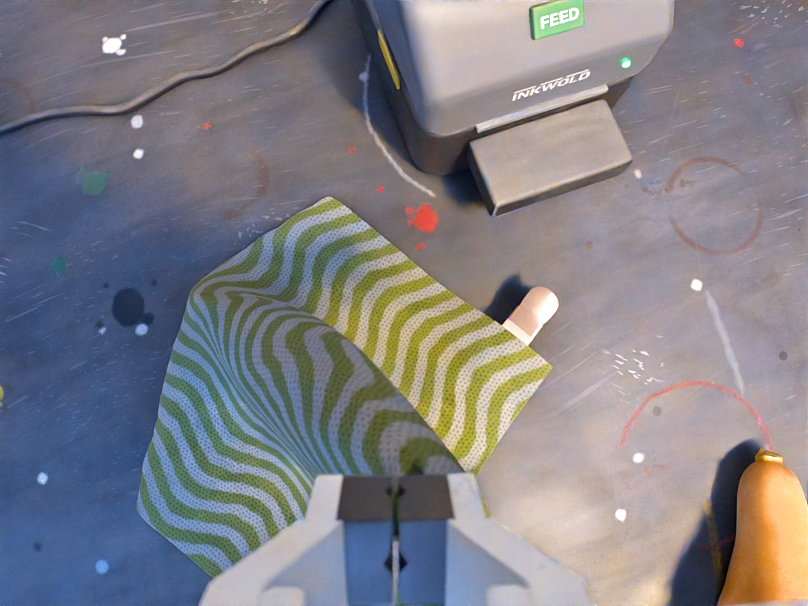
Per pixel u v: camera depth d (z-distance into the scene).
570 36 0.232
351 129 0.340
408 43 0.226
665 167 0.330
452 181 0.332
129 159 0.343
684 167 0.329
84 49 0.358
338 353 0.179
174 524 0.302
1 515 0.308
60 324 0.326
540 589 0.072
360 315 0.318
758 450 0.300
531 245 0.324
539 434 0.306
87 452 0.313
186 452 0.302
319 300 0.319
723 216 0.323
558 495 0.300
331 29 0.353
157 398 0.317
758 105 0.335
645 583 0.291
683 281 0.318
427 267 0.324
